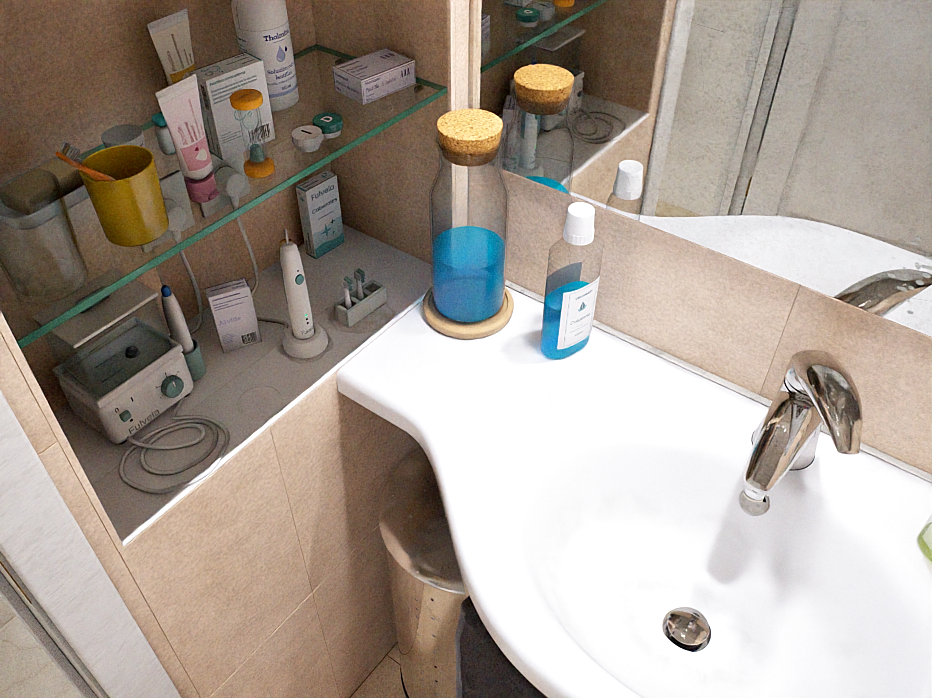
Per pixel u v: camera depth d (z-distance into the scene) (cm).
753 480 85.8
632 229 101.2
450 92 101.6
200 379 105.2
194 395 103.1
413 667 143.3
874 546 87.9
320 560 125.5
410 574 119.0
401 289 119.3
